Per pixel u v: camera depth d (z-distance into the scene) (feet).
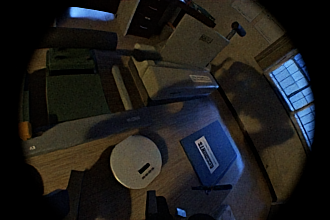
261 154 7.114
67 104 0.857
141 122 1.152
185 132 1.533
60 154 0.764
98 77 1.116
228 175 1.599
